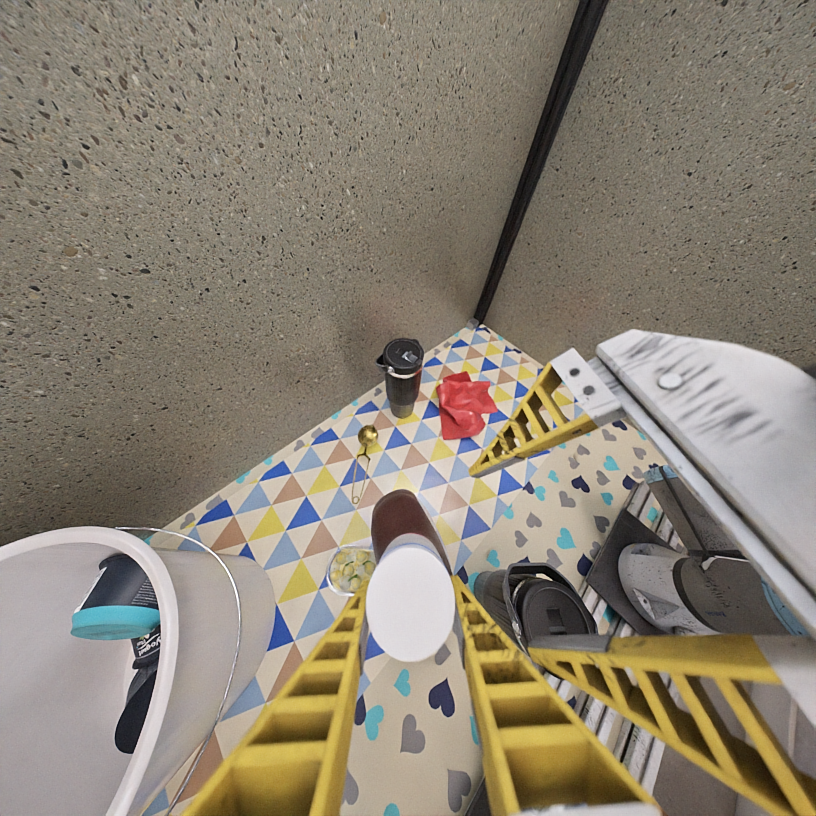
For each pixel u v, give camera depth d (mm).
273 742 73
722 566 301
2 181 152
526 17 301
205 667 232
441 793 314
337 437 570
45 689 280
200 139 193
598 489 542
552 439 116
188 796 301
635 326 513
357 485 514
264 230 260
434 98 290
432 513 493
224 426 395
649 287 463
